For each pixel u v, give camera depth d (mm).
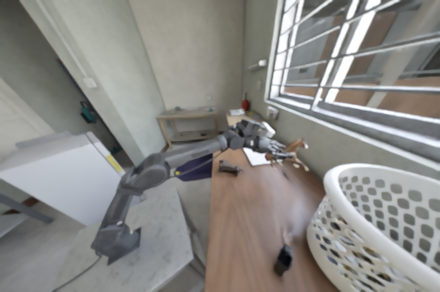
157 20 1727
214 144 355
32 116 1372
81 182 876
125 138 1528
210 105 2480
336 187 229
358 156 410
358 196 318
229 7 1684
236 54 2000
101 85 1168
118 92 1350
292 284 285
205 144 353
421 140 307
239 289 284
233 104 2489
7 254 968
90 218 981
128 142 1565
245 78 2007
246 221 419
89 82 1124
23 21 1425
